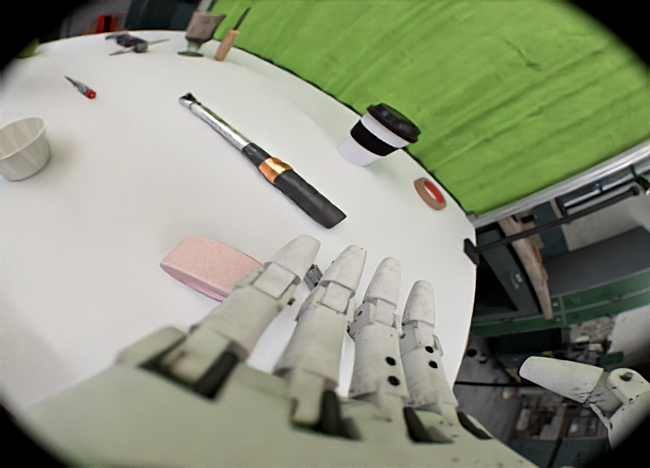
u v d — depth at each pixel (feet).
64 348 0.182
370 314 0.216
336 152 1.032
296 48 1.235
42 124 0.180
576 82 0.477
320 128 1.087
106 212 0.362
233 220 0.563
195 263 0.273
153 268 0.392
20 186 0.194
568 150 0.950
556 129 0.878
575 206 2.872
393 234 0.948
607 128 0.571
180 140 0.563
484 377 5.075
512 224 1.844
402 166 1.457
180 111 0.606
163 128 0.538
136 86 0.511
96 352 0.227
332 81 1.428
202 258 0.281
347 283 0.237
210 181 0.571
